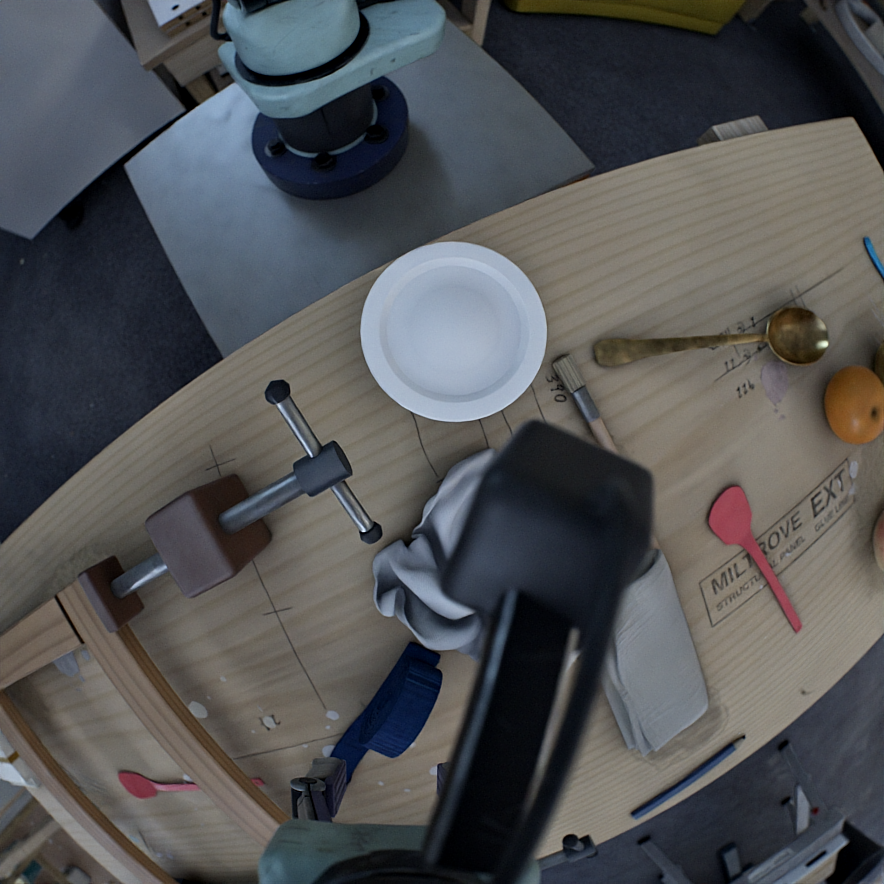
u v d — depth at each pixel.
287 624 0.334
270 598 0.331
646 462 0.332
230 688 0.339
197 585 0.247
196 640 0.333
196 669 0.336
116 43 0.479
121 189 0.963
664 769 0.368
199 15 0.424
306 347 0.314
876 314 0.328
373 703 0.330
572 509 0.056
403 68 0.431
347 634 0.336
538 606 0.061
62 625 0.269
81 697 0.337
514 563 0.061
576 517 0.056
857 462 0.342
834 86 0.980
